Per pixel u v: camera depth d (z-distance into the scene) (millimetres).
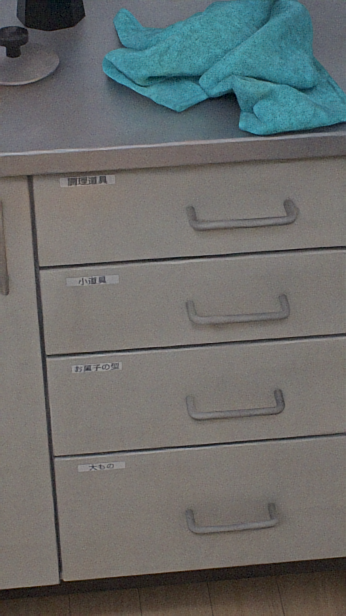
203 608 2126
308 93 1651
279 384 1836
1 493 1901
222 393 1834
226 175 1629
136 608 2126
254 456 1911
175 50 1623
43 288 1699
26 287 1695
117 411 1833
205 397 1835
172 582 2159
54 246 1663
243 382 1827
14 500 1911
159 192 1633
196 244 1684
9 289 1661
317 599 2138
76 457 1878
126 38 1745
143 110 1629
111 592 2152
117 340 1761
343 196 1665
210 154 1582
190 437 1876
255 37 1620
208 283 1722
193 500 1950
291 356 1809
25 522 1940
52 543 1971
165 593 2150
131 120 1610
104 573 2021
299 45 1670
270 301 1750
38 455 1865
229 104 1639
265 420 1872
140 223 1656
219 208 1656
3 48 1724
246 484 1942
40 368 1775
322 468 1939
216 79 1617
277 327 1776
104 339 1757
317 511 1991
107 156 1569
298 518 1995
